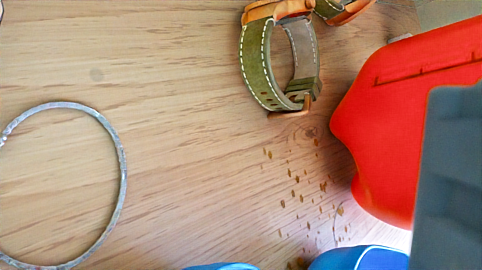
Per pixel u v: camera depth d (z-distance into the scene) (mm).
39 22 146
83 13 160
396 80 228
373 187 241
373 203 252
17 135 135
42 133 141
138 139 170
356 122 241
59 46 151
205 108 201
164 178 176
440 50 216
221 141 206
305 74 254
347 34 335
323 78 294
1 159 130
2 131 131
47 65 146
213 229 193
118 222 157
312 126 273
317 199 263
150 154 173
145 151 171
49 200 139
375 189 240
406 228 256
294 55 260
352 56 335
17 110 136
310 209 255
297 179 248
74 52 155
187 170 187
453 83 200
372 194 246
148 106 176
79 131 151
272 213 227
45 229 137
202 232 187
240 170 213
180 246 177
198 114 197
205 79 205
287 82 259
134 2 180
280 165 239
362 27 360
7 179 130
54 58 149
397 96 223
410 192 224
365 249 209
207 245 188
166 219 174
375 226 317
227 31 223
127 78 171
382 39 391
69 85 151
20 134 135
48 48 147
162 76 185
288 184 242
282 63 258
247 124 223
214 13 218
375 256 261
